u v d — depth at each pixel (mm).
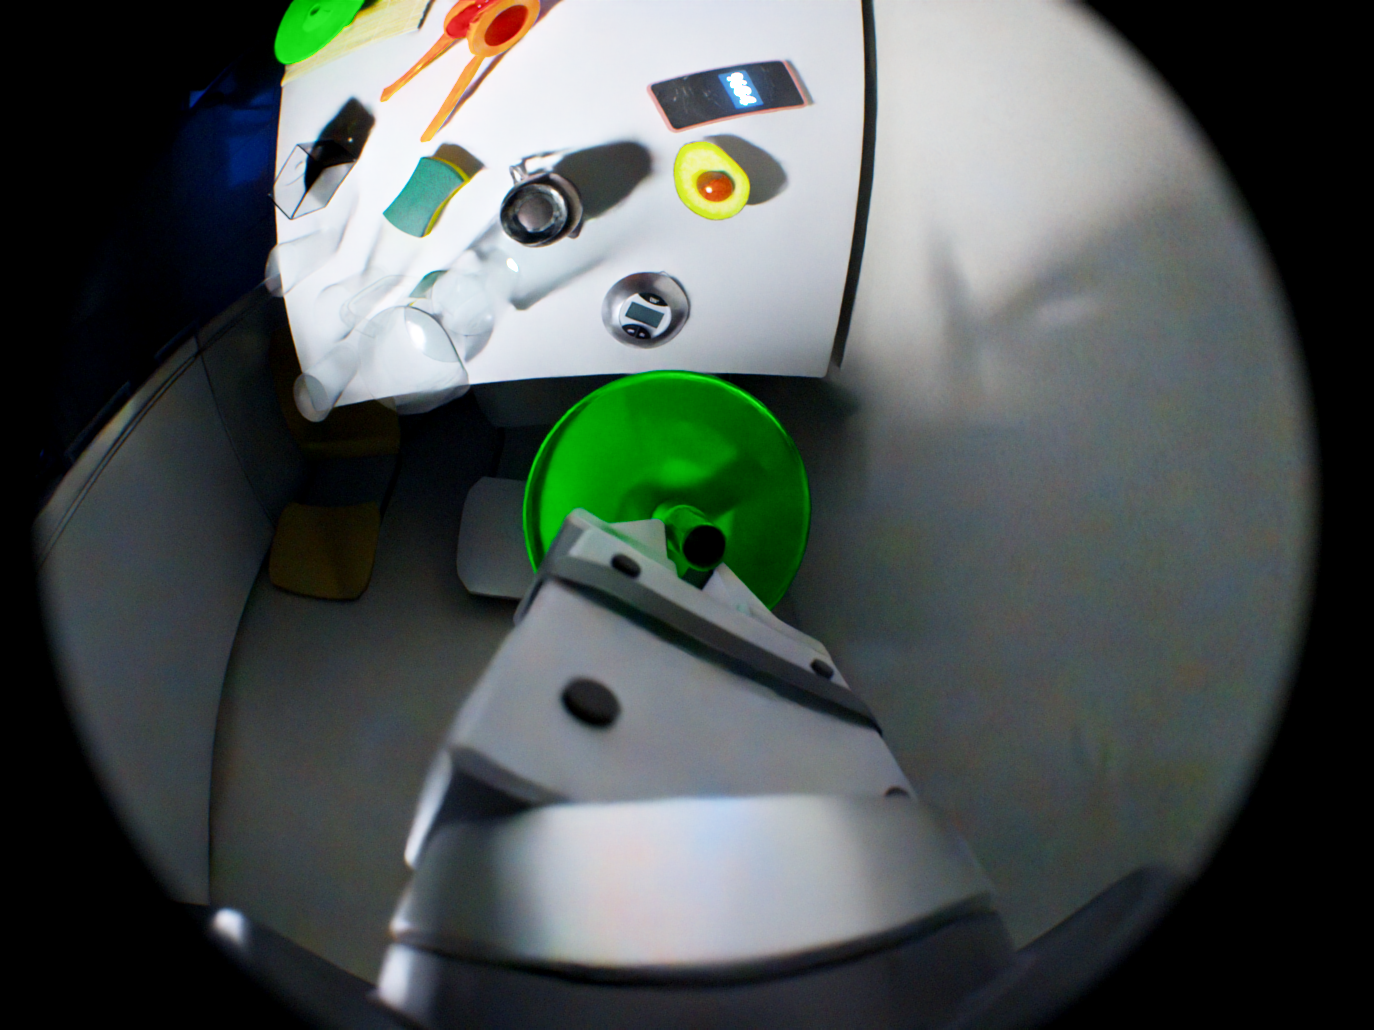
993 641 258
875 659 458
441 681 615
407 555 804
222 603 484
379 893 271
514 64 203
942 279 292
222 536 517
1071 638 170
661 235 388
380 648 637
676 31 195
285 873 181
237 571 568
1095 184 71
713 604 92
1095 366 143
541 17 153
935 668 336
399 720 543
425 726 547
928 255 302
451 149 270
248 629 567
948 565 332
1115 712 106
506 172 310
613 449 207
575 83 241
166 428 280
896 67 188
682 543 154
